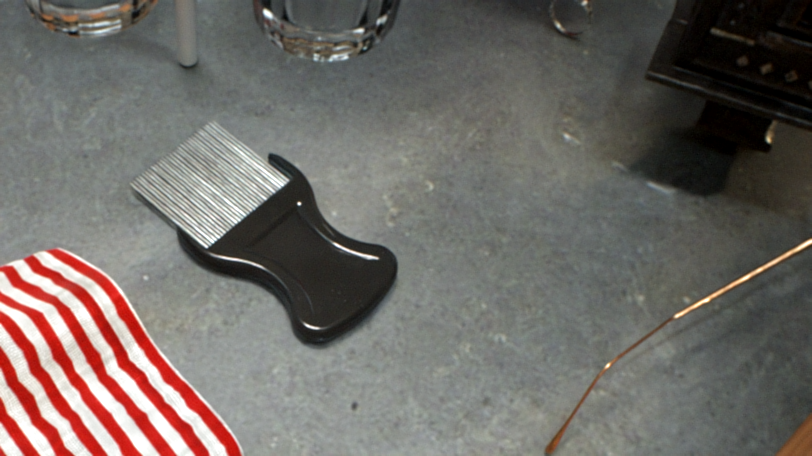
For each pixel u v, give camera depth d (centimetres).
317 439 36.6
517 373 37.6
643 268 39.5
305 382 37.6
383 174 41.4
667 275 39.3
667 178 41.2
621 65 43.7
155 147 42.1
